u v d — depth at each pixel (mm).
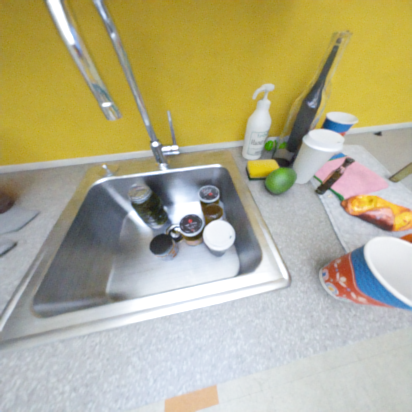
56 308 257
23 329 211
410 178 415
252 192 387
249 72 371
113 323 213
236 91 400
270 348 197
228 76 370
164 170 449
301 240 297
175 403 715
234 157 495
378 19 336
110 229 456
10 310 226
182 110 413
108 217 458
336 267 212
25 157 437
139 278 409
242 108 440
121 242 480
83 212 370
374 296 165
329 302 229
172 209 567
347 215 330
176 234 493
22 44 272
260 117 380
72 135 413
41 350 199
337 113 433
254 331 208
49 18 255
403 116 580
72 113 371
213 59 339
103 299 368
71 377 183
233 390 739
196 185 518
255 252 314
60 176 441
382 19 337
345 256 205
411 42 384
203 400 720
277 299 233
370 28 346
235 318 218
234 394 730
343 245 285
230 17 293
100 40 285
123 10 263
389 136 576
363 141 553
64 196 386
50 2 122
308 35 336
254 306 227
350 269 185
